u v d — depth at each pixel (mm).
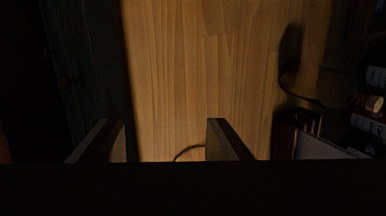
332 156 297
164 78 237
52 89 1007
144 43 216
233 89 287
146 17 209
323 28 334
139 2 203
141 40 214
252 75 295
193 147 282
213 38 250
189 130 274
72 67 611
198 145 286
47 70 975
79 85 606
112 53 312
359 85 437
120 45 220
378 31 361
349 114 430
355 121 425
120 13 202
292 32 306
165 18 218
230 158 74
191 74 251
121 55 224
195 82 257
